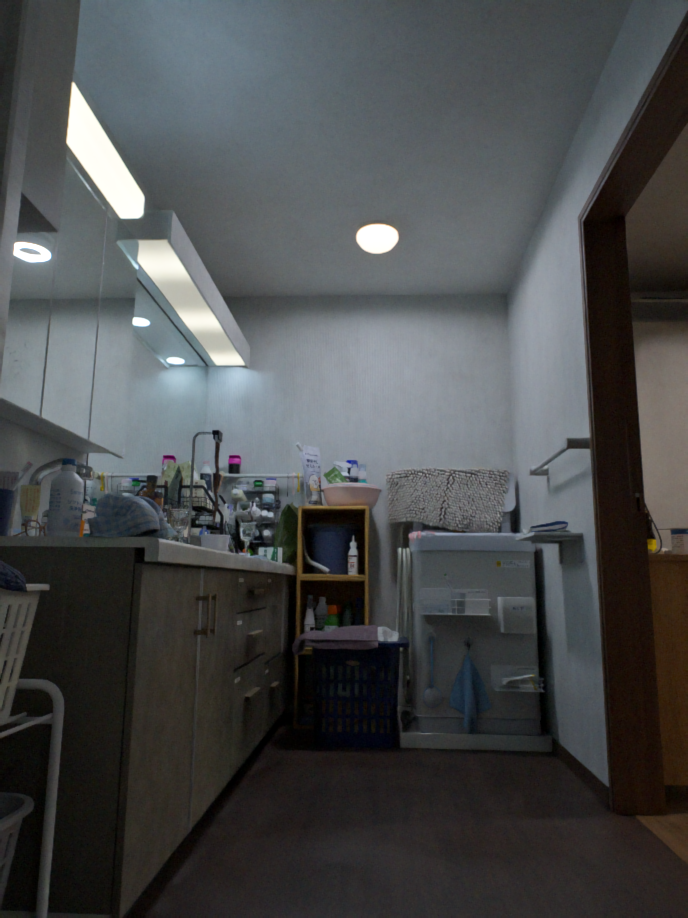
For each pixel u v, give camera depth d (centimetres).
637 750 212.3
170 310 316.7
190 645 170.7
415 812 208.9
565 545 269.2
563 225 273.0
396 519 360.3
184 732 165.6
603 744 222.5
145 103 242.5
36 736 131.4
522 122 250.0
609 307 239.1
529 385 335.9
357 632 306.4
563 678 271.8
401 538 365.7
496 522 352.5
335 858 173.2
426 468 367.4
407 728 323.3
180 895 151.8
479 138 259.2
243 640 235.7
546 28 207.7
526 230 326.0
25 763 130.6
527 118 247.8
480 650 298.9
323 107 243.4
